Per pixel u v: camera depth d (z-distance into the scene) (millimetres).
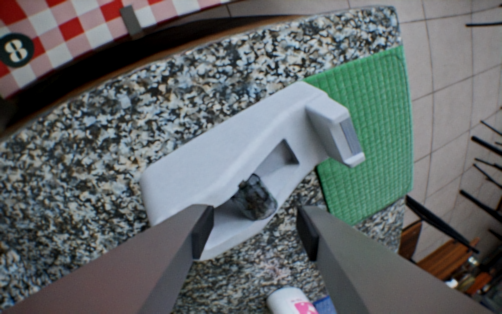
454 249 1171
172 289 58
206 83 219
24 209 209
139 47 522
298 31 221
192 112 228
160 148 234
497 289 5628
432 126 1734
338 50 243
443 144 1893
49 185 210
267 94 243
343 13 225
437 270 1103
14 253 220
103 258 56
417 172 1928
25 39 229
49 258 244
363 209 376
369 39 247
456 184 2319
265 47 219
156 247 65
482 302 6149
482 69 1672
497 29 1522
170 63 201
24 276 216
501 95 1962
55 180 211
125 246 64
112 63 424
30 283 218
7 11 210
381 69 268
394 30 250
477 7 1348
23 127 186
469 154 2156
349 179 332
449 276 1215
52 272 254
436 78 1525
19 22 219
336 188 333
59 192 217
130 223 260
